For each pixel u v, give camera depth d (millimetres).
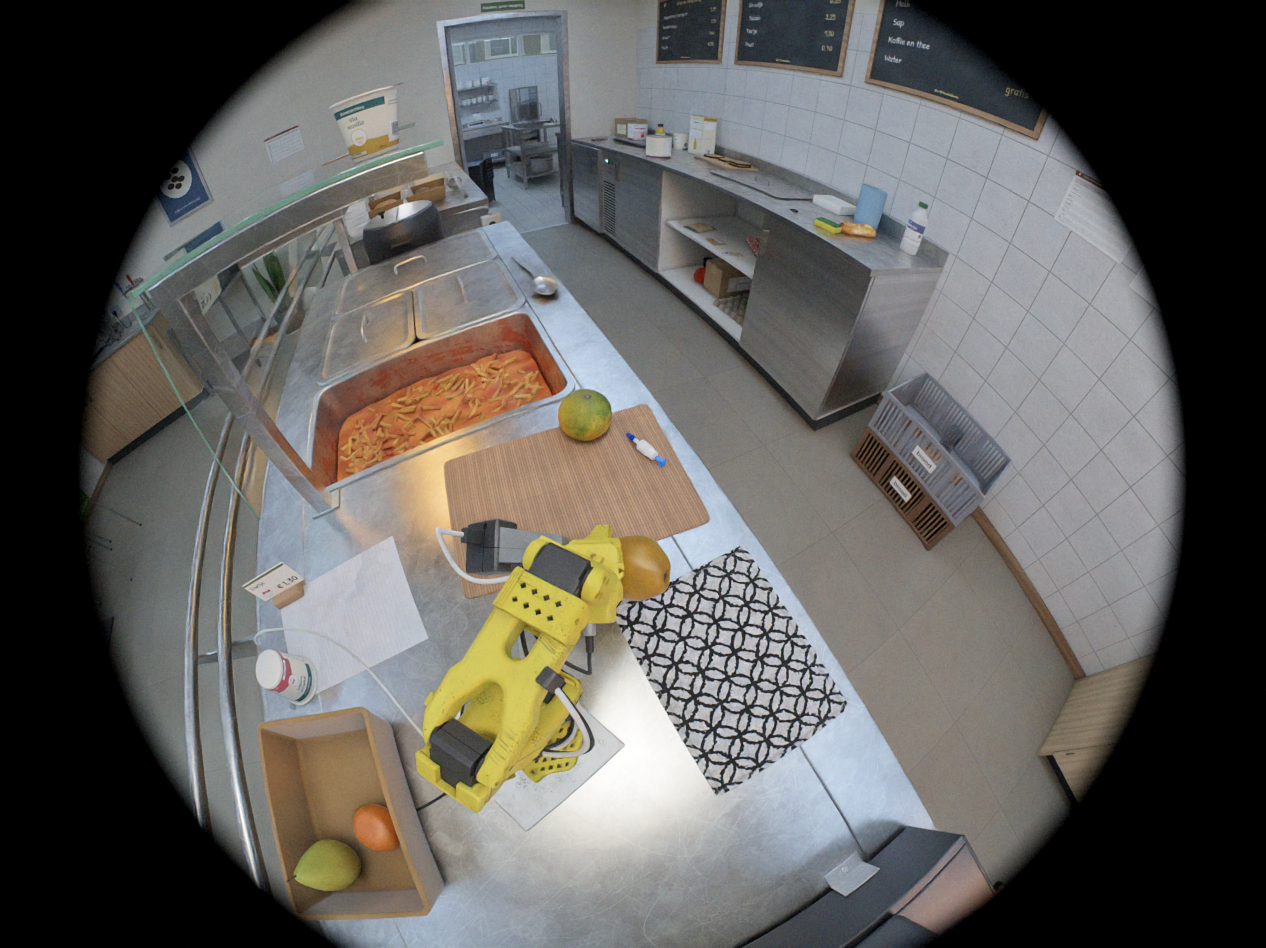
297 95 1315
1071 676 1019
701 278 2381
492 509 549
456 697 203
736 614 469
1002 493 1379
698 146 2078
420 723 378
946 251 1217
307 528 520
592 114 2559
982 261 1085
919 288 1317
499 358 870
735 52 1479
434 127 2099
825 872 271
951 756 956
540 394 798
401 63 1545
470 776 179
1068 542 1053
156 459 1735
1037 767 824
